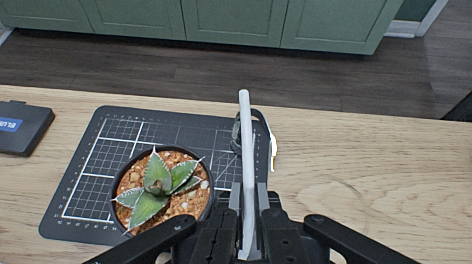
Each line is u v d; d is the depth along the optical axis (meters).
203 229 0.103
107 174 0.323
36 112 0.355
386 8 1.233
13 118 0.349
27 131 0.339
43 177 0.322
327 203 0.315
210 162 0.336
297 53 1.559
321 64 1.536
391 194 0.324
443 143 0.366
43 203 0.305
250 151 0.160
